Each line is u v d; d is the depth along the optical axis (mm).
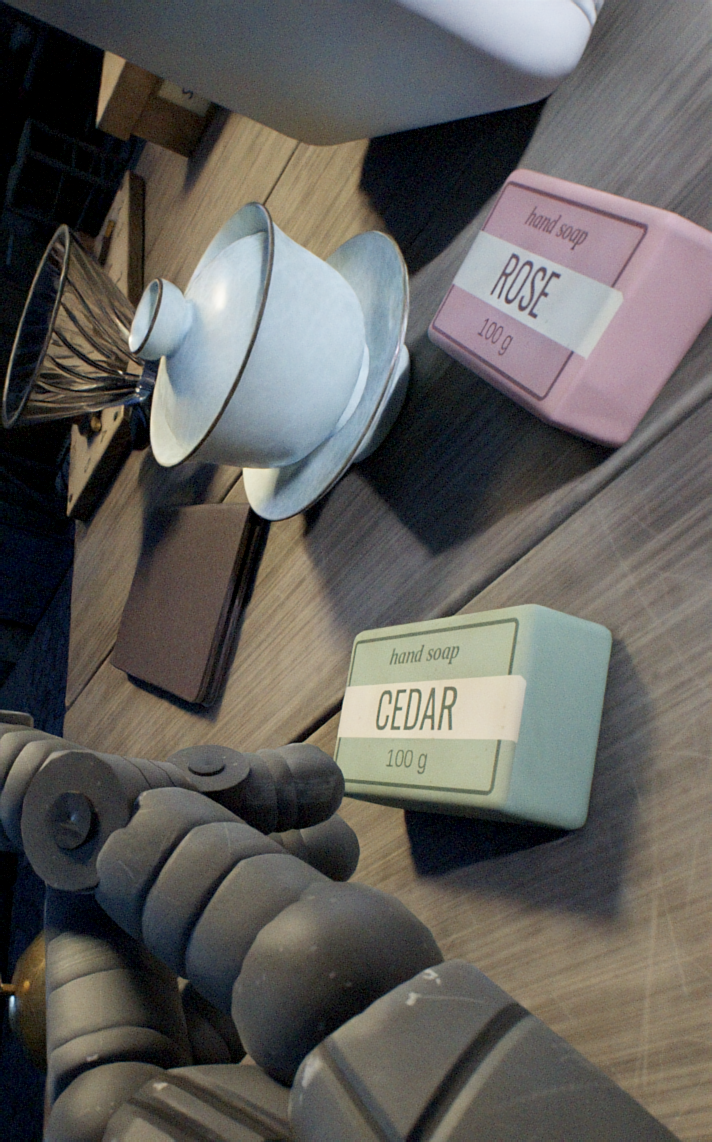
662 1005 210
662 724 226
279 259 319
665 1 280
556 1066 71
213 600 458
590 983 228
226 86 391
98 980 97
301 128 412
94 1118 83
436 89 309
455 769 245
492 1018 74
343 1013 77
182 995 142
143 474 641
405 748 266
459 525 314
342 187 455
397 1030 73
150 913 90
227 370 329
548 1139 66
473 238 344
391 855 308
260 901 84
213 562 468
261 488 400
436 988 75
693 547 229
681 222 223
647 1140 67
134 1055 90
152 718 527
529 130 327
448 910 278
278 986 80
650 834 222
